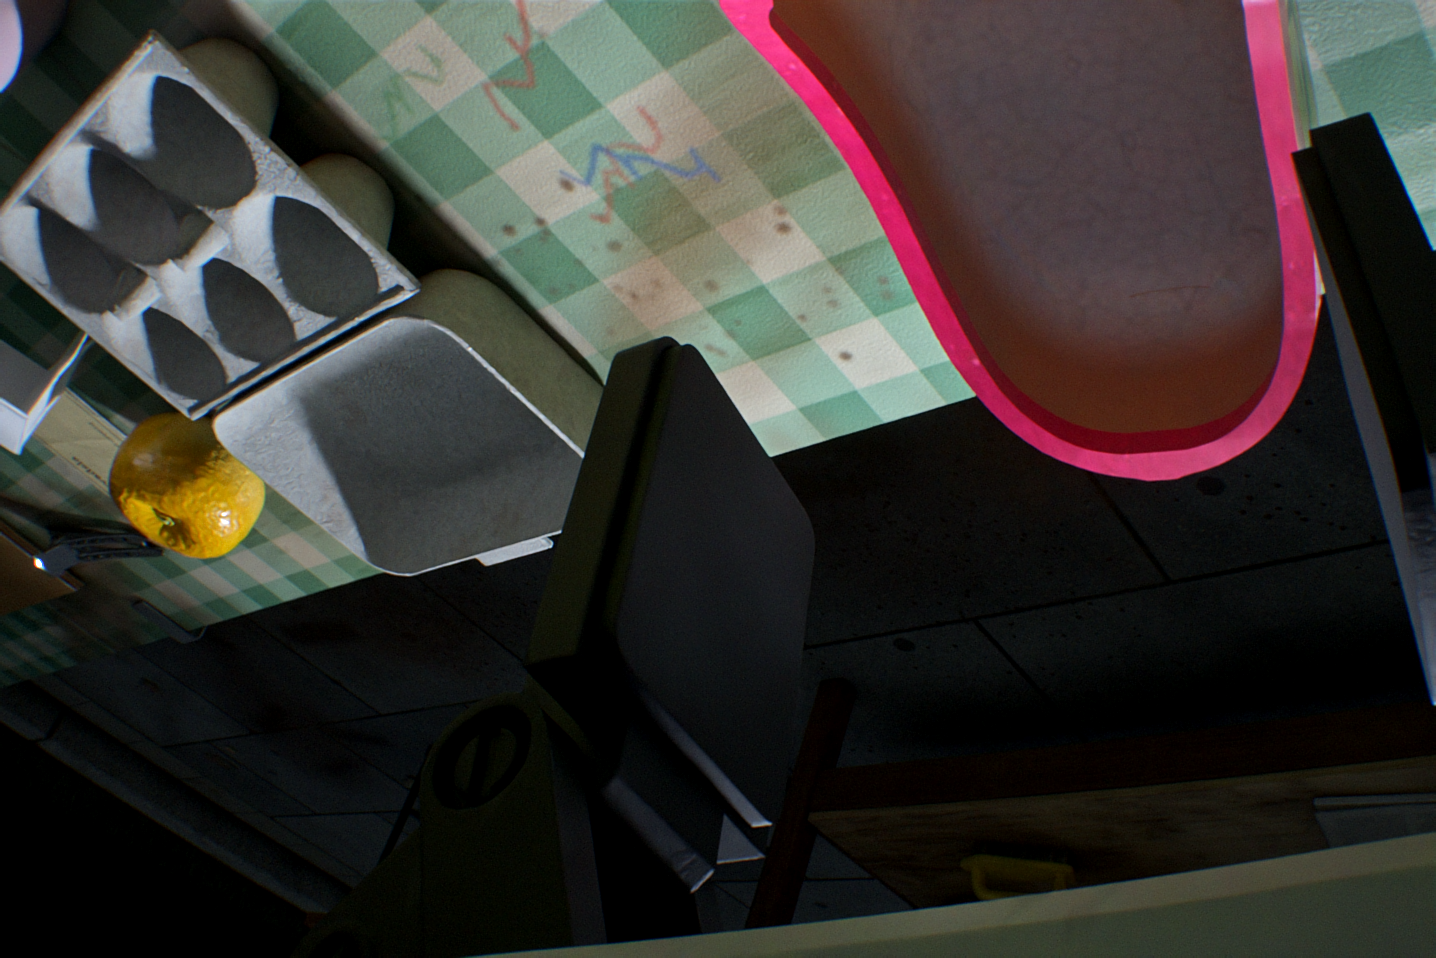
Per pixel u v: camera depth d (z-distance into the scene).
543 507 0.469
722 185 0.357
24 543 0.710
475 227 0.398
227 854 3.825
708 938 0.063
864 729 2.158
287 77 0.369
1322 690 1.698
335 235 0.407
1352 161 0.093
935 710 2.039
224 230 0.381
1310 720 1.461
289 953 4.642
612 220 0.379
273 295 0.439
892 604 1.836
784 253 0.370
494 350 0.398
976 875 1.762
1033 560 1.660
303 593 0.649
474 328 0.394
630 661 0.100
